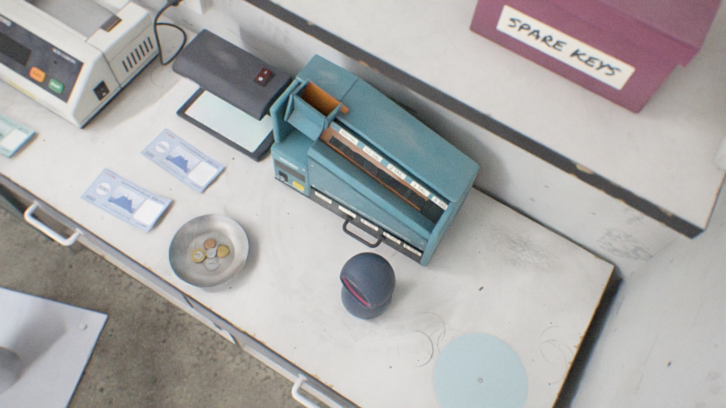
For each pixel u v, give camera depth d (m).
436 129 1.092
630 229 1.014
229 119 1.163
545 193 1.065
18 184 1.086
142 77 1.212
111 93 1.155
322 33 0.508
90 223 1.063
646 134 0.479
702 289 0.764
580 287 1.080
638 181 0.459
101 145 1.135
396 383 0.979
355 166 0.986
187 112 1.162
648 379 0.770
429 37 0.507
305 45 1.108
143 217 1.071
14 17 1.103
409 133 0.971
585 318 1.054
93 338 1.716
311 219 1.099
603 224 1.045
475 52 0.504
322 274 1.053
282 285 1.039
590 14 0.431
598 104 0.489
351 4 0.517
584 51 0.464
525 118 0.477
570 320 1.050
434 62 0.496
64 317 1.736
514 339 1.027
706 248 0.827
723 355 0.621
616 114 0.486
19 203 1.598
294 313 1.018
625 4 0.418
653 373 0.766
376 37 0.503
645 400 0.744
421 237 0.980
